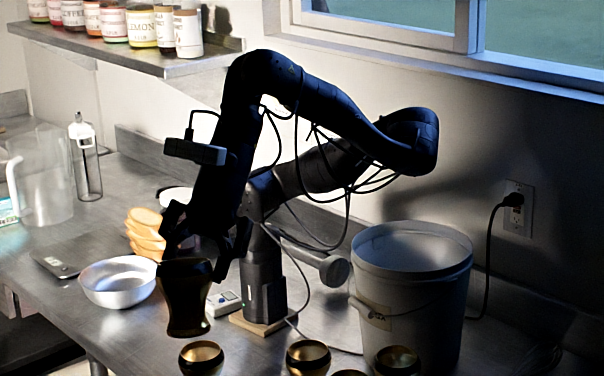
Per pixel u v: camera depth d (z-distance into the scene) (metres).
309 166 1.621
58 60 3.251
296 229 2.330
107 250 2.217
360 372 1.506
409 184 1.992
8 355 3.072
